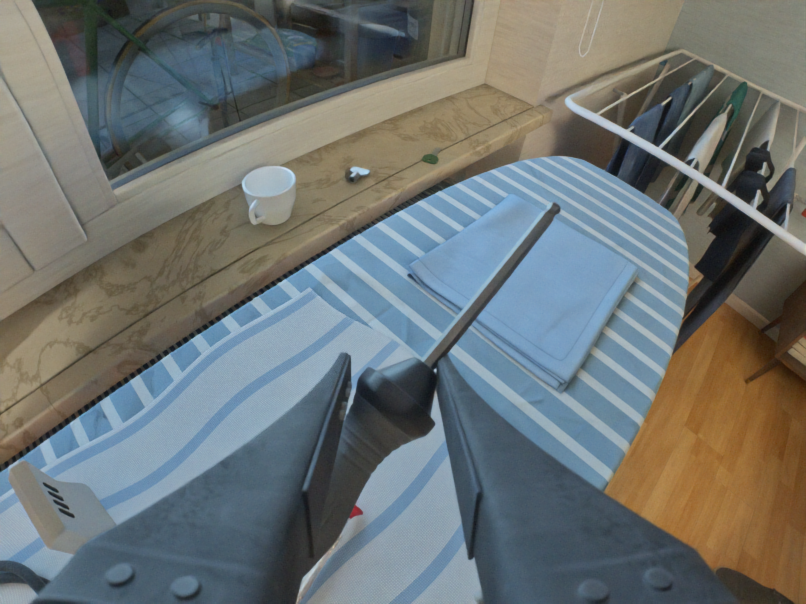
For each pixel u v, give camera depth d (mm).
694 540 1041
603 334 415
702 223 1619
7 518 250
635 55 1115
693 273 1759
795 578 965
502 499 80
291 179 508
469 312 174
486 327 404
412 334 398
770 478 1164
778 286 1466
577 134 1125
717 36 1179
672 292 463
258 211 491
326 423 113
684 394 1376
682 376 1426
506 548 67
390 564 271
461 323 172
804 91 1078
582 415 356
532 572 60
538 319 417
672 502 1122
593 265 474
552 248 486
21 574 220
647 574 55
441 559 275
